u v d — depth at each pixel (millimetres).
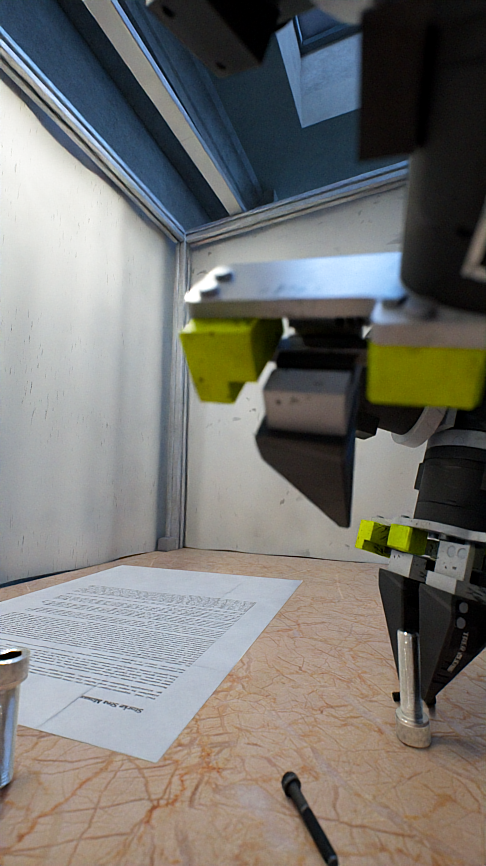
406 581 237
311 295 91
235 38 91
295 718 233
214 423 890
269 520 805
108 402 731
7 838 153
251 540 815
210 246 974
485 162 59
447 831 157
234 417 881
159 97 631
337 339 114
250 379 103
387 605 248
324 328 125
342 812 166
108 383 735
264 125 2105
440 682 207
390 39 60
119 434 762
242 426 869
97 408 707
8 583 1103
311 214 870
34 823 160
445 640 199
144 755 200
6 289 560
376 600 478
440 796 175
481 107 56
